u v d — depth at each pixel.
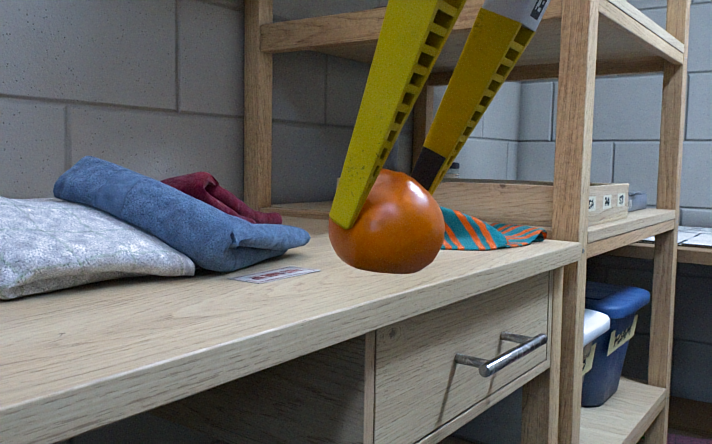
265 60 1.260
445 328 0.638
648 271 2.136
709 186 2.025
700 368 2.060
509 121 2.296
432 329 0.617
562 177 0.920
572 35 0.905
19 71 0.933
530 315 0.814
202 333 0.395
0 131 0.916
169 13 1.129
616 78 2.168
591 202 1.005
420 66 0.290
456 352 0.659
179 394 0.352
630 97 2.146
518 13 0.341
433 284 0.569
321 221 1.108
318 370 0.559
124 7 1.060
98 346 0.366
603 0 0.937
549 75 1.566
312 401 0.564
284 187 1.384
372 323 0.496
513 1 0.342
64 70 0.985
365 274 0.605
